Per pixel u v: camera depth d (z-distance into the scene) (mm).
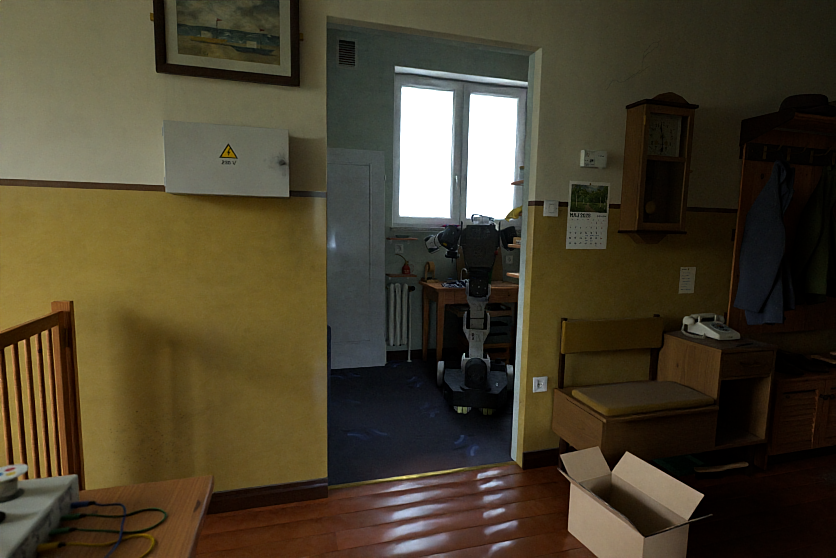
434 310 4298
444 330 4349
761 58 2482
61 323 1595
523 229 2307
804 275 2642
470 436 2702
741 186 2505
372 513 1955
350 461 2385
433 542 1782
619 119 2280
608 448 1995
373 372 3860
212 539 1773
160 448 1859
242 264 1866
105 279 1737
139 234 1751
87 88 1653
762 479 2291
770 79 2516
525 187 2283
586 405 2101
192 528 707
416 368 3994
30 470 1740
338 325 3928
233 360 1899
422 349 4237
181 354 1841
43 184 1649
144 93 1703
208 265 1831
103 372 1771
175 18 1683
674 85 2347
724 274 2582
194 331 1845
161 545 668
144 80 1699
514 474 2291
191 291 1825
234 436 1935
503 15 2053
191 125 1656
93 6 1630
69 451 1642
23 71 1596
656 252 2434
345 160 3873
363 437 2661
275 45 1786
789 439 2398
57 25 1607
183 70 1698
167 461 1872
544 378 2318
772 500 2111
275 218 1882
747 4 2416
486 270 3151
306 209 1912
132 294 1768
